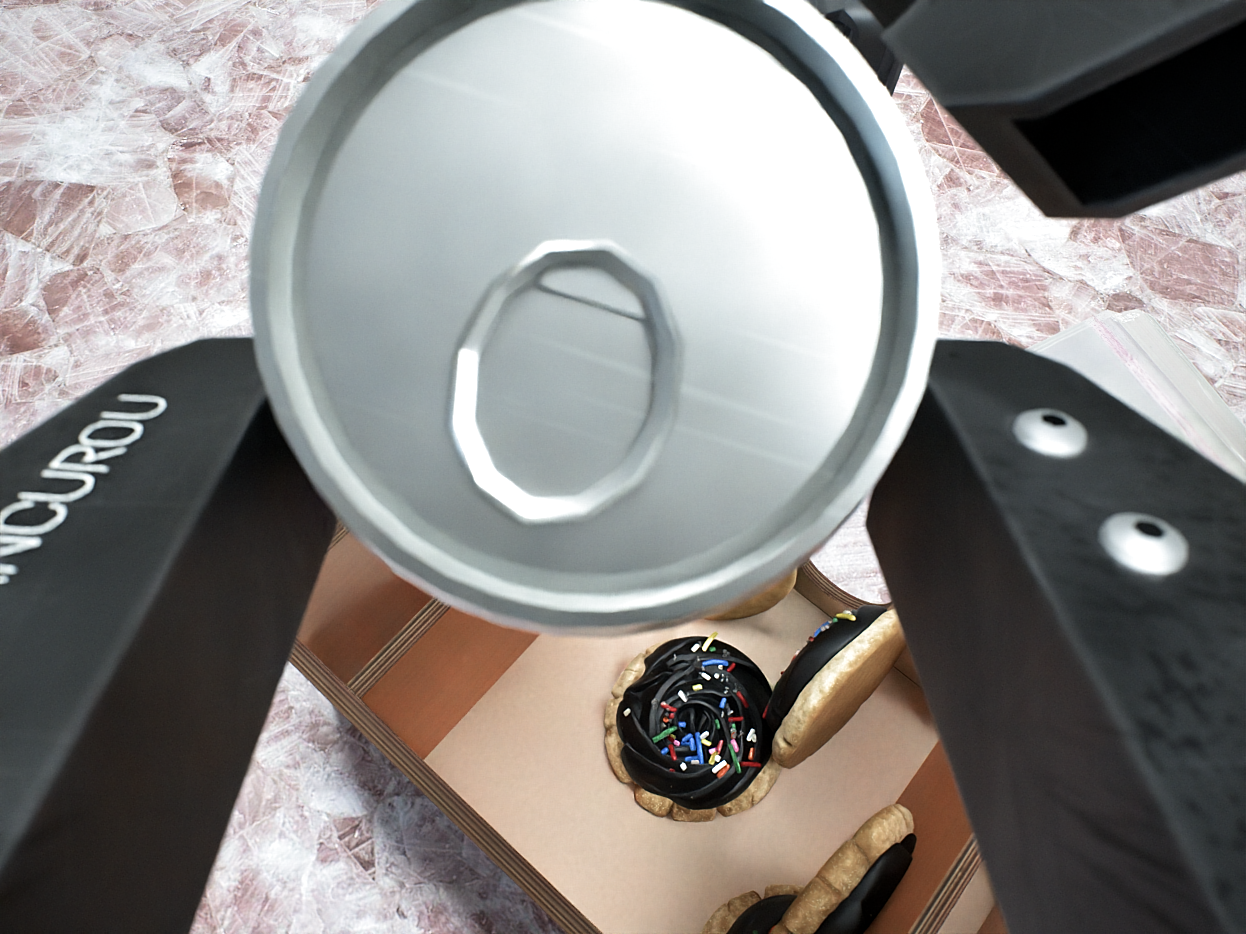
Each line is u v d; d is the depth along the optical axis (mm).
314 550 102
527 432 78
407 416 78
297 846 348
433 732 343
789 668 326
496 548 79
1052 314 467
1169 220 497
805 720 311
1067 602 65
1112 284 476
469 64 76
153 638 65
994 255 482
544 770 357
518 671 374
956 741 82
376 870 346
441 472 78
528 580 80
